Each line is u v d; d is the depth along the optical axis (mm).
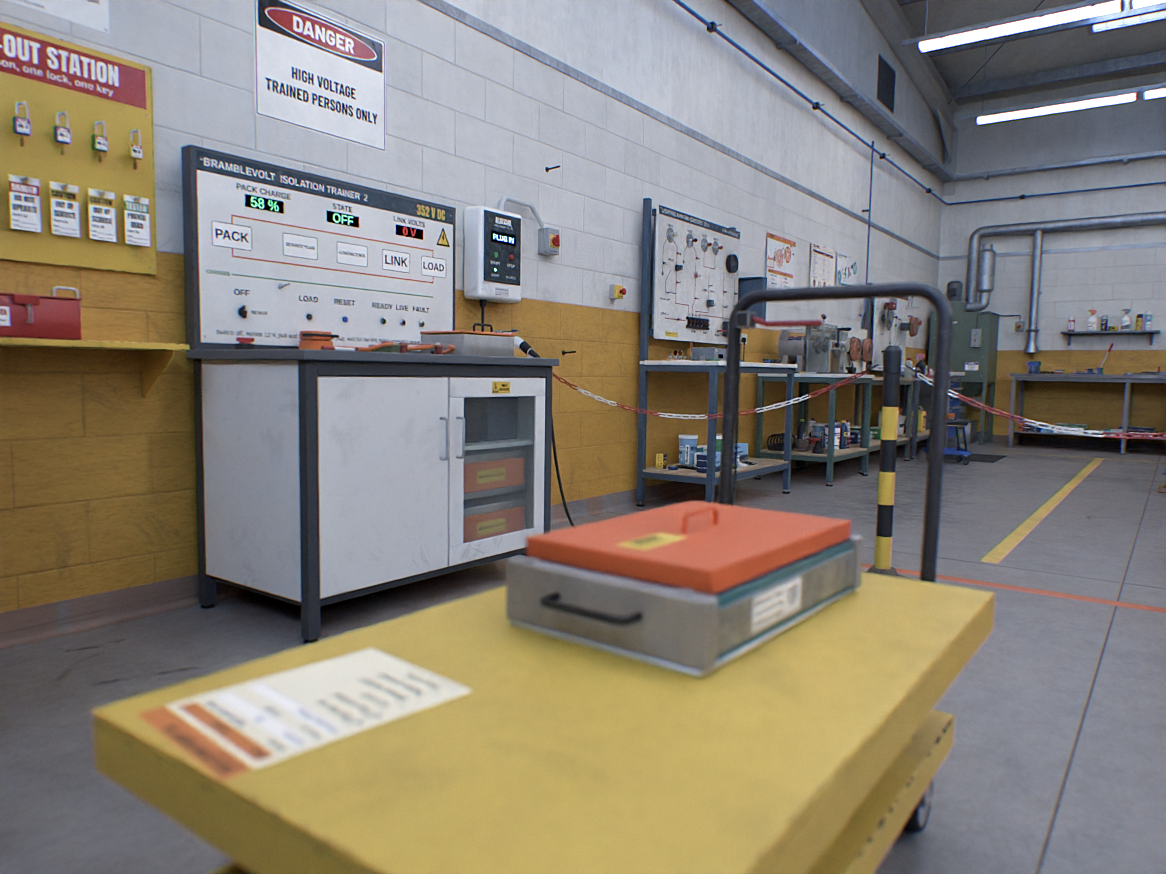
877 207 8741
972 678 2268
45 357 2443
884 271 9084
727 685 998
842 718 908
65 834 1444
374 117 3356
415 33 3503
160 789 816
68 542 2526
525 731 862
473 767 782
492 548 3095
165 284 2715
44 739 1808
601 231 4695
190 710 898
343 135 3240
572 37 4369
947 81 10329
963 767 1748
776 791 746
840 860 1034
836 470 7222
